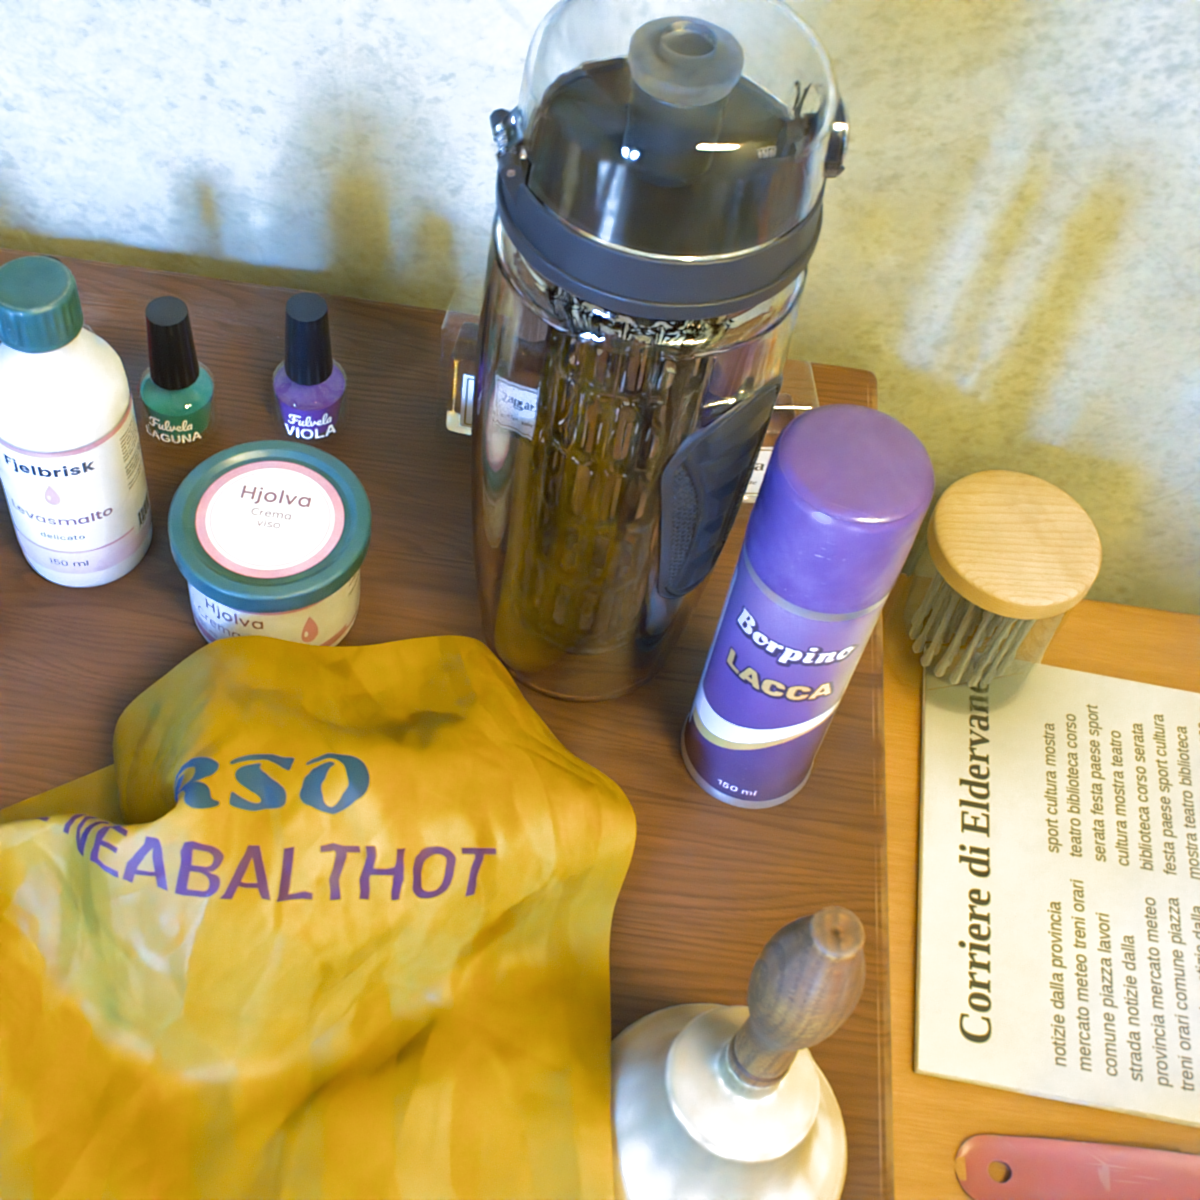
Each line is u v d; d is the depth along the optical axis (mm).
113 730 569
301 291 707
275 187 686
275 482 577
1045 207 648
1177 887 717
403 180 675
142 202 701
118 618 597
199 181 688
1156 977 691
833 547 451
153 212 705
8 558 609
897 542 453
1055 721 765
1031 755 752
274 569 555
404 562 623
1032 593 690
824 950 373
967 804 734
